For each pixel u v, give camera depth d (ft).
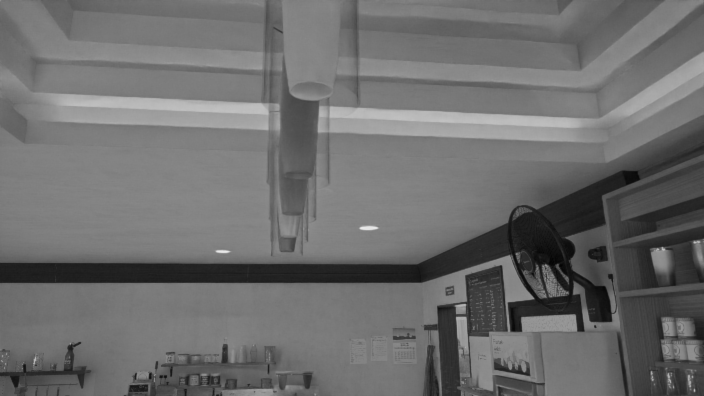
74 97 7.826
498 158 8.443
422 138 8.342
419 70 8.129
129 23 7.358
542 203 11.493
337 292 21.822
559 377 9.013
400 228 14.172
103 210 11.610
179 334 20.543
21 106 8.012
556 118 8.858
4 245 16.085
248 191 10.174
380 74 8.241
